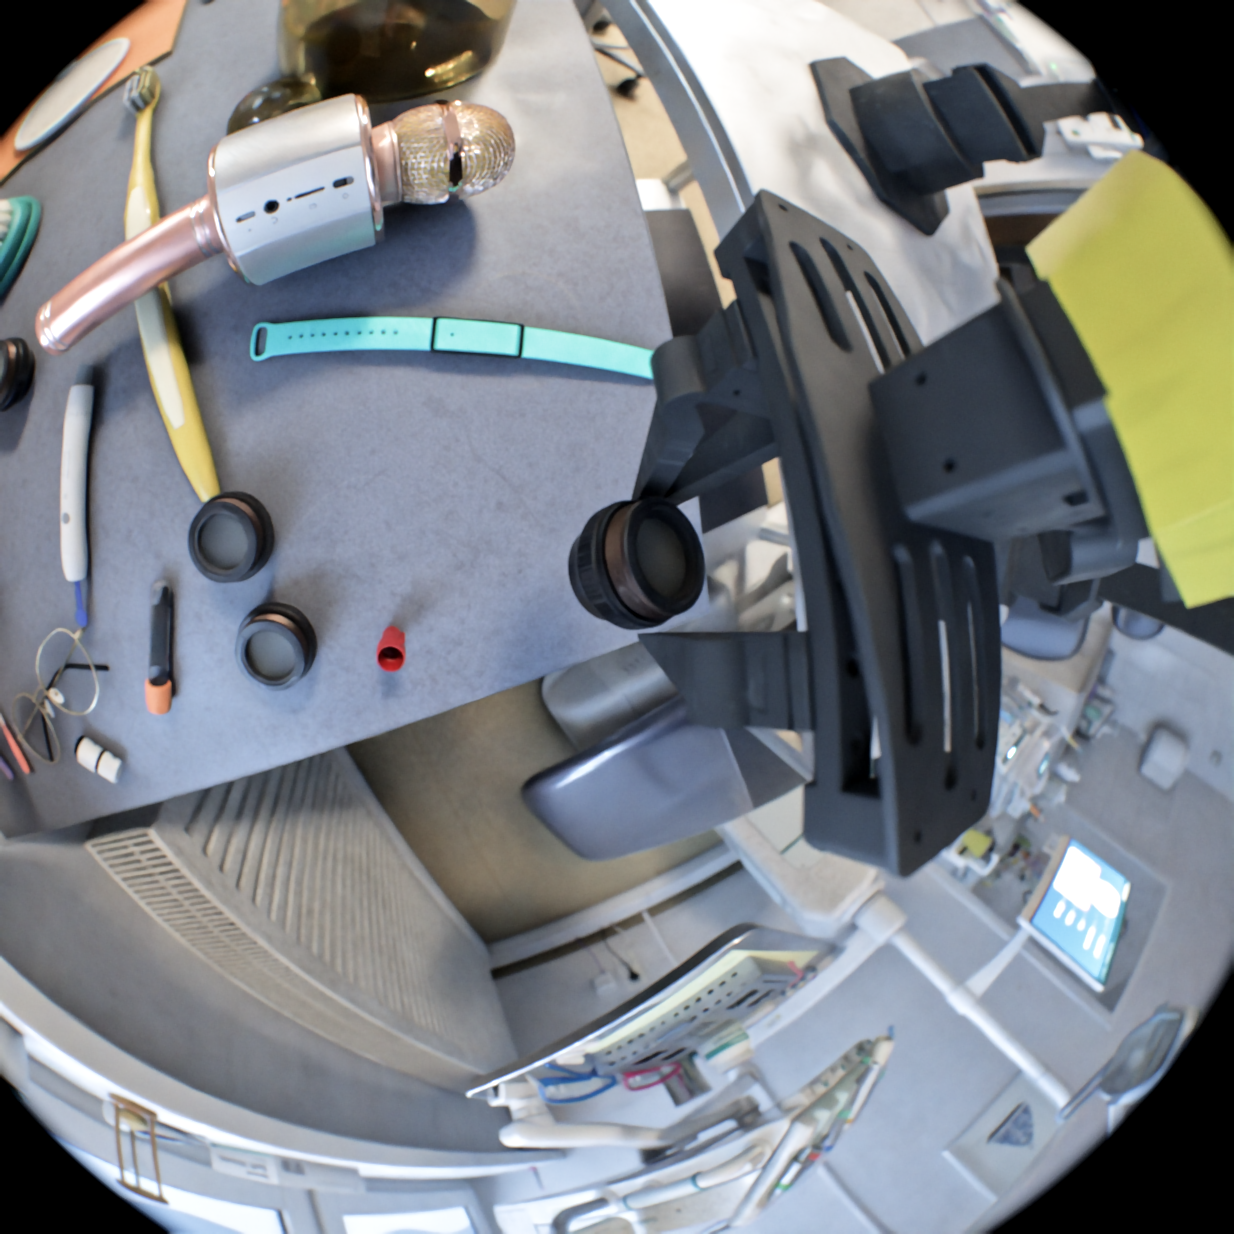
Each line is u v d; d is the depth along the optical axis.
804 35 0.134
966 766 0.063
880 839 0.059
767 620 1.105
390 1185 0.374
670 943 1.473
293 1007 0.407
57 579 0.144
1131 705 1.266
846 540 0.057
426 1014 0.634
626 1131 0.274
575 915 1.568
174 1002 0.249
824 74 0.152
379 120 0.132
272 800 0.543
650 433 0.139
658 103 0.701
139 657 0.182
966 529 0.067
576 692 1.027
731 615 1.073
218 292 0.143
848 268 0.077
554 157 0.174
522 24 0.117
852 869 0.882
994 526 0.065
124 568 0.166
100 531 0.153
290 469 0.192
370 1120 0.396
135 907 0.288
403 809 1.140
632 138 0.736
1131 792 0.988
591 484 0.252
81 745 0.163
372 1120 0.400
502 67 0.134
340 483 0.204
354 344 0.176
